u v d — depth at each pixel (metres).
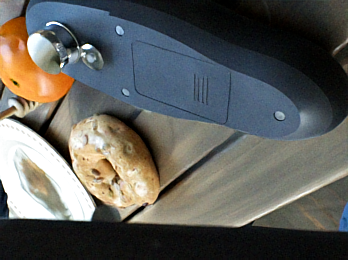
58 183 0.493
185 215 0.398
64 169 0.452
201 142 0.335
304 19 0.237
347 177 1.419
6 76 0.354
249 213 0.346
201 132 0.329
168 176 0.382
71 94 0.402
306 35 0.242
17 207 0.584
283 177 0.305
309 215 1.602
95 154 0.382
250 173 0.321
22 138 0.473
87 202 0.459
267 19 0.250
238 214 0.355
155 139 0.365
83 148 0.378
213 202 0.365
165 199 0.403
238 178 0.332
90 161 0.394
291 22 0.243
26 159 0.508
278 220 1.709
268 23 0.251
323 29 0.234
